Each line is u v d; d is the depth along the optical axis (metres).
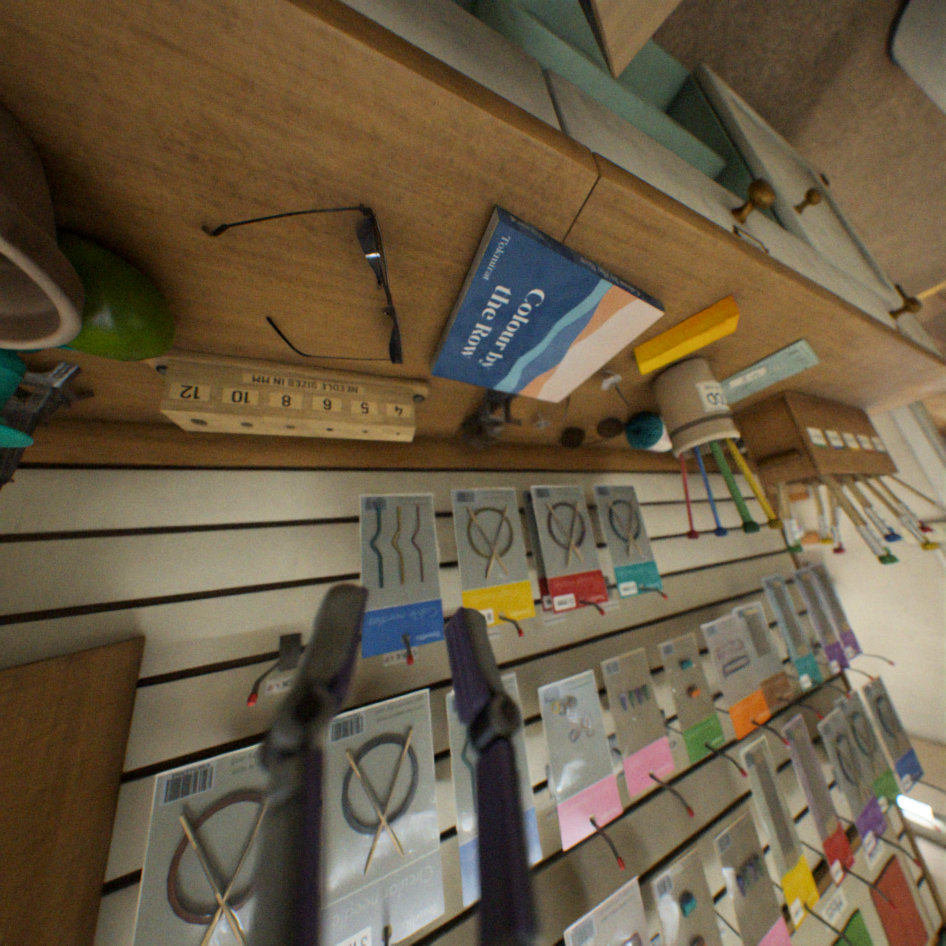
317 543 0.412
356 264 0.226
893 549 1.558
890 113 0.798
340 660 0.073
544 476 0.604
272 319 0.262
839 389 0.561
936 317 1.691
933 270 1.350
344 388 0.331
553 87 0.245
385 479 0.476
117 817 0.279
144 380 0.311
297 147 0.163
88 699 0.254
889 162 0.910
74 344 0.185
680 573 0.681
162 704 0.311
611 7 0.156
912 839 0.685
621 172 0.207
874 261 0.693
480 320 0.274
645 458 0.745
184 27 0.125
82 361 0.278
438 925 0.340
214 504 0.381
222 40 0.129
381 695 0.386
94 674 0.261
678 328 0.334
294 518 0.410
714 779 0.539
